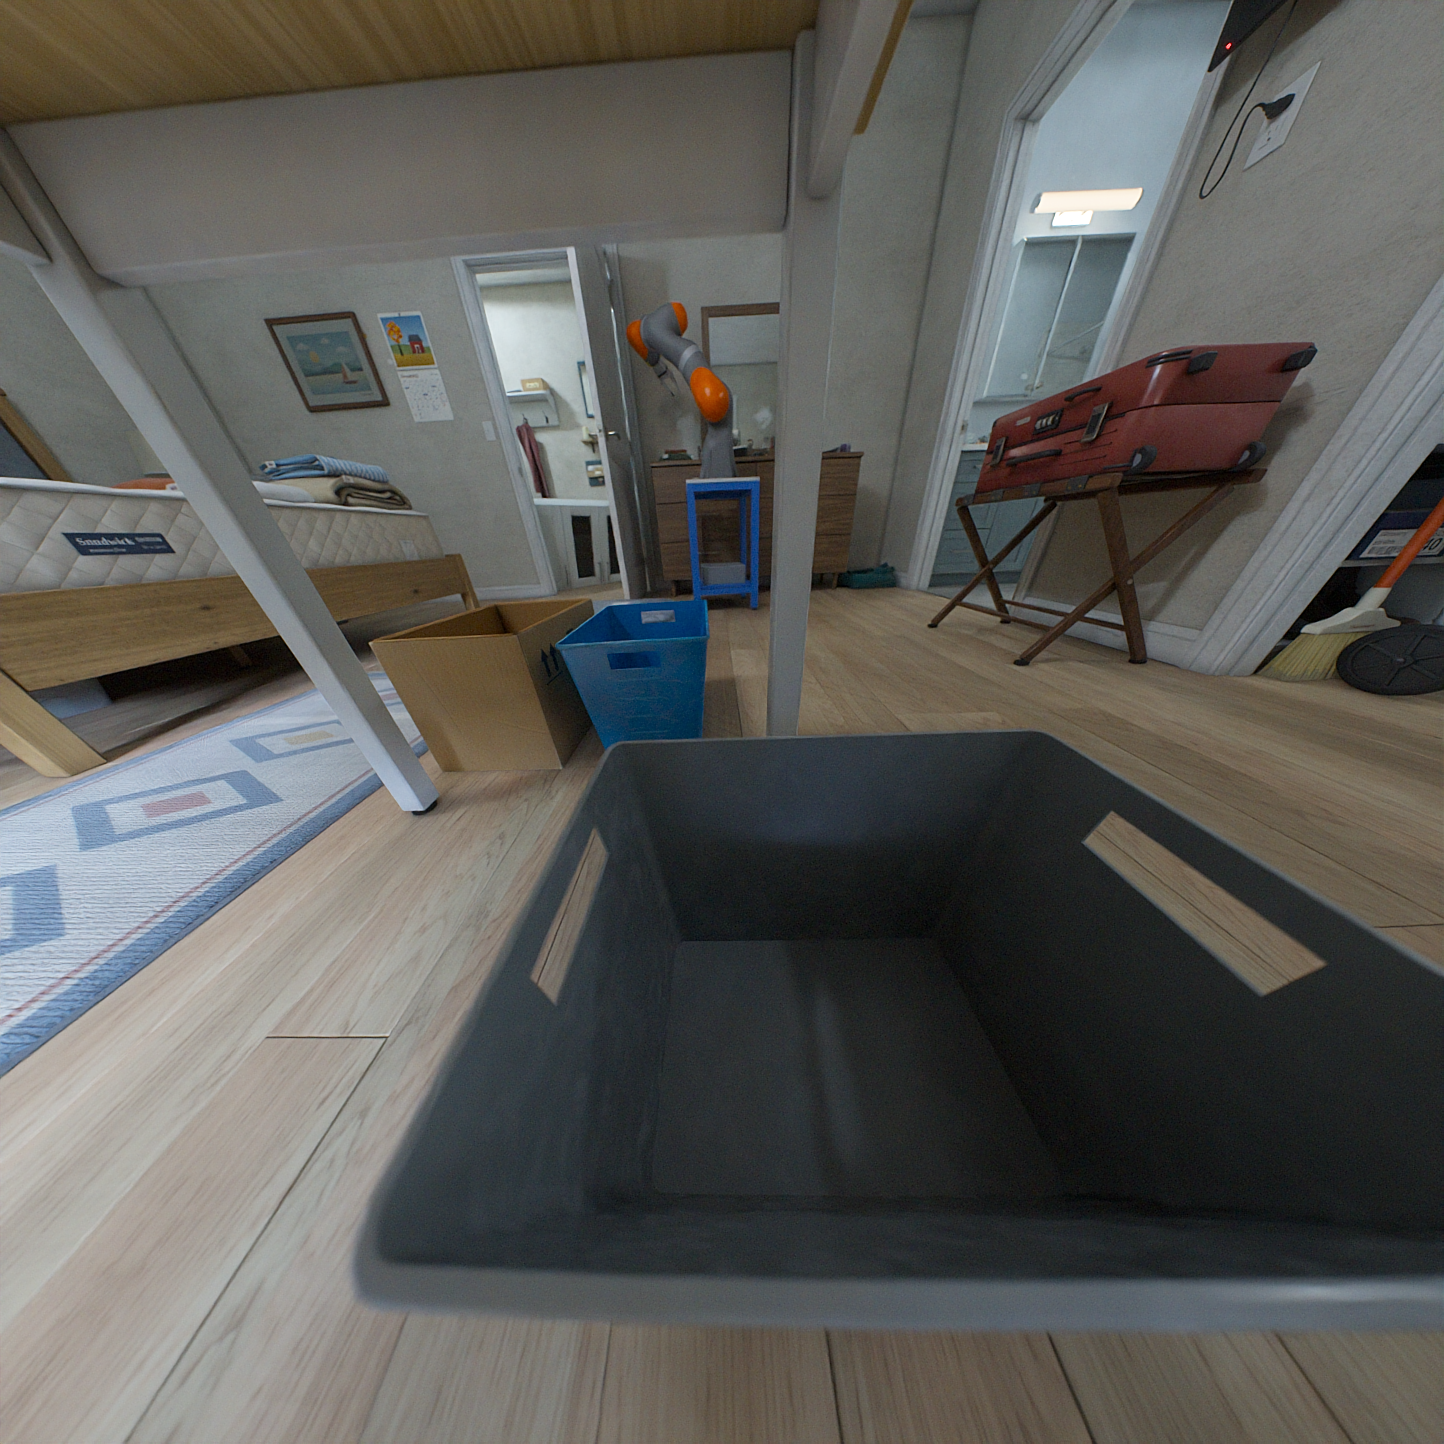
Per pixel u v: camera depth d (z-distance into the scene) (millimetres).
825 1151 235
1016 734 260
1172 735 672
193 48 201
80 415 1784
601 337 1785
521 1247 90
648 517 2649
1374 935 122
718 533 2293
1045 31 1253
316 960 366
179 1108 266
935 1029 291
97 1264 205
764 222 259
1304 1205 130
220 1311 191
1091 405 819
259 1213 221
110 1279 200
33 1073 288
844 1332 180
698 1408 165
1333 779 538
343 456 2441
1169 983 176
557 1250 88
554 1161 141
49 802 632
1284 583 791
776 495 353
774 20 205
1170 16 1571
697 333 2138
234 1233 214
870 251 1961
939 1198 202
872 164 1800
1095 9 1091
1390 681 761
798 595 386
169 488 1059
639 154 238
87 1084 280
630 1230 113
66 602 722
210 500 334
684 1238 104
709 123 232
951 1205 174
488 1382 172
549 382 3483
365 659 1453
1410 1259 77
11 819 591
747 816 296
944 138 1756
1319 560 758
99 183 241
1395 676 756
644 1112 232
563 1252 87
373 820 561
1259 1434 153
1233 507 863
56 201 245
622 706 619
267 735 846
